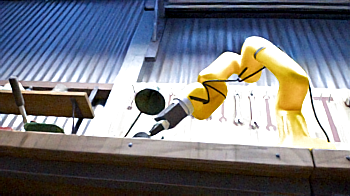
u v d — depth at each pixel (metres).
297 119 0.791
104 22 2.758
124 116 1.652
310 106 1.619
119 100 1.753
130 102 1.708
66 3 3.151
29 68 2.309
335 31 2.420
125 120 1.628
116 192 0.766
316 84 1.963
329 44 2.297
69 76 2.200
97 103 1.944
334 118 1.544
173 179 0.629
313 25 2.520
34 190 0.826
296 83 0.782
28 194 0.853
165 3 2.447
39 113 1.710
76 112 1.651
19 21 2.926
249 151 0.615
